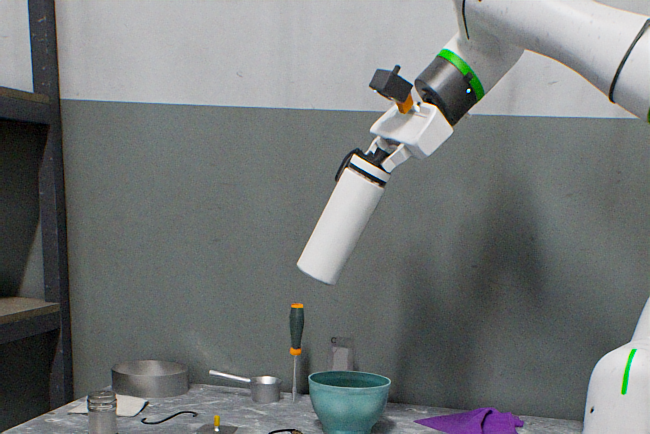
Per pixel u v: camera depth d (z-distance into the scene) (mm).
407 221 1889
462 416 1894
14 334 1888
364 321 1965
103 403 1538
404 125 1462
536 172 1810
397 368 1977
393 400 1998
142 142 1967
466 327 1921
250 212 1956
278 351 2026
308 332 1999
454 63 1430
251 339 2033
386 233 1905
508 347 1913
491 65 1437
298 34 1839
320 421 1713
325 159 1892
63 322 2078
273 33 1849
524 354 1910
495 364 1929
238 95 1896
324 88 1855
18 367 2179
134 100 1947
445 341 1939
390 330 1958
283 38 1847
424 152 1407
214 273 2010
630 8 1701
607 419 1328
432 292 1917
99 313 2096
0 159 2048
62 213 2027
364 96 1842
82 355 2134
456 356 1942
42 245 2028
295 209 1933
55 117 1962
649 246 1801
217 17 1865
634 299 1833
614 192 1789
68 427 1669
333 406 1648
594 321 1861
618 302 1842
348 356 1931
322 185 1908
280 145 1905
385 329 1960
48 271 2041
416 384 1978
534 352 1904
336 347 1933
